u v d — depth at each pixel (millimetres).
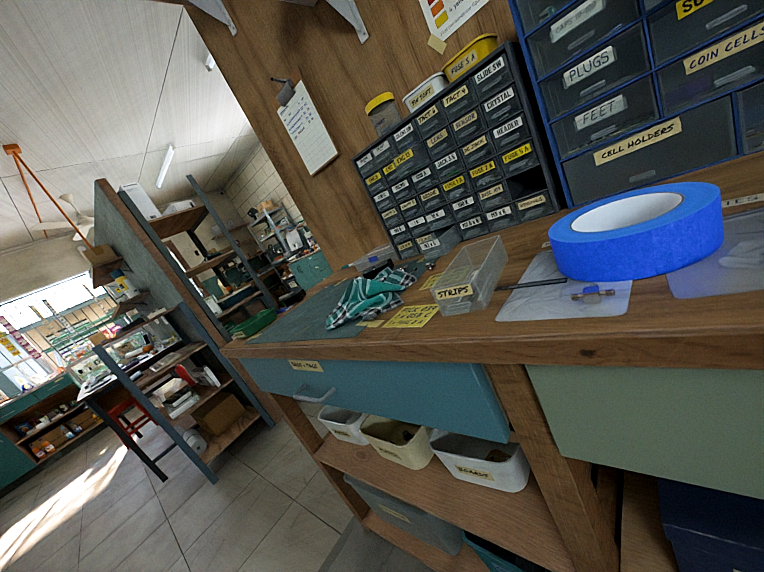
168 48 2287
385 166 645
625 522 433
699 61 327
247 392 1880
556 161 450
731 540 297
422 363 341
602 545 360
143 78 2441
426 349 309
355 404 505
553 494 353
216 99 3200
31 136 2434
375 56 672
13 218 3427
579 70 387
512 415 324
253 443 1894
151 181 4275
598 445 259
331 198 977
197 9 892
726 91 330
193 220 2063
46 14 1672
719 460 206
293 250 5717
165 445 2543
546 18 410
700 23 403
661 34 426
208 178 5270
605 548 367
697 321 174
